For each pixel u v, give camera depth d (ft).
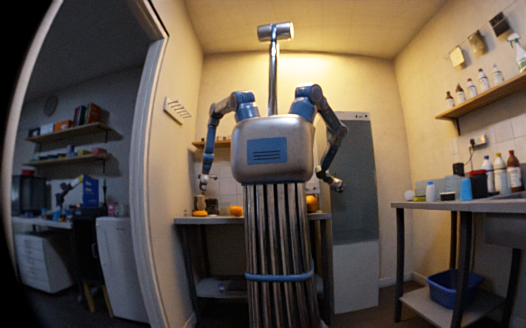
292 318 2.811
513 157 3.019
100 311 3.652
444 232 5.606
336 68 7.307
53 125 4.587
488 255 3.901
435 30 5.058
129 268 3.836
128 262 3.849
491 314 3.381
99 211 4.072
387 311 5.105
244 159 3.003
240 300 6.032
